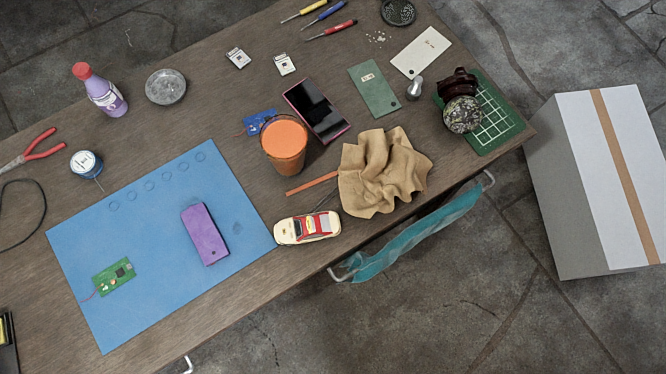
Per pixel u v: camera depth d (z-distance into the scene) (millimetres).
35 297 845
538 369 1544
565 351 1563
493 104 972
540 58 1920
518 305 1610
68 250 869
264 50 1012
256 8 1988
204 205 885
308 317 1590
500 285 1628
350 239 883
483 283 1630
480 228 1692
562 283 1633
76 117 959
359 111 967
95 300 841
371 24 1035
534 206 1720
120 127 952
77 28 1949
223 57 1006
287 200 906
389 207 872
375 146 861
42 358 813
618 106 1515
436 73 997
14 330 827
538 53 1927
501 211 1715
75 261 863
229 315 838
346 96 978
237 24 1033
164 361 812
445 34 1028
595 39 1951
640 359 1556
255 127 952
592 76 1895
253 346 1559
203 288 849
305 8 1035
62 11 1975
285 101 974
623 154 1462
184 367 1537
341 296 1612
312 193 911
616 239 1376
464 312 1598
